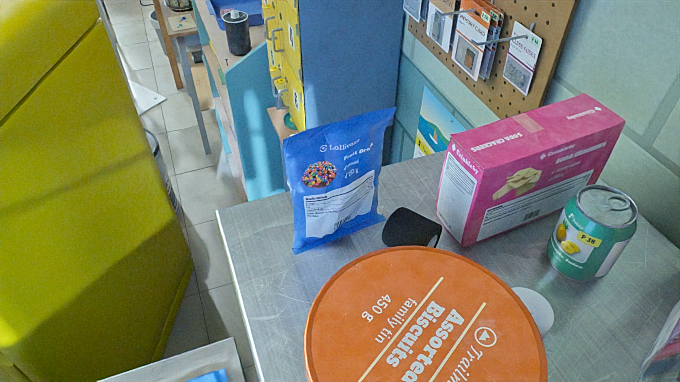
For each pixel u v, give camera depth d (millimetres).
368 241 551
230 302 2063
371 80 1191
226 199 2502
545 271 520
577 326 474
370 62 1154
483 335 384
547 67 701
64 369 1267
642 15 566
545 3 674
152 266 1761
